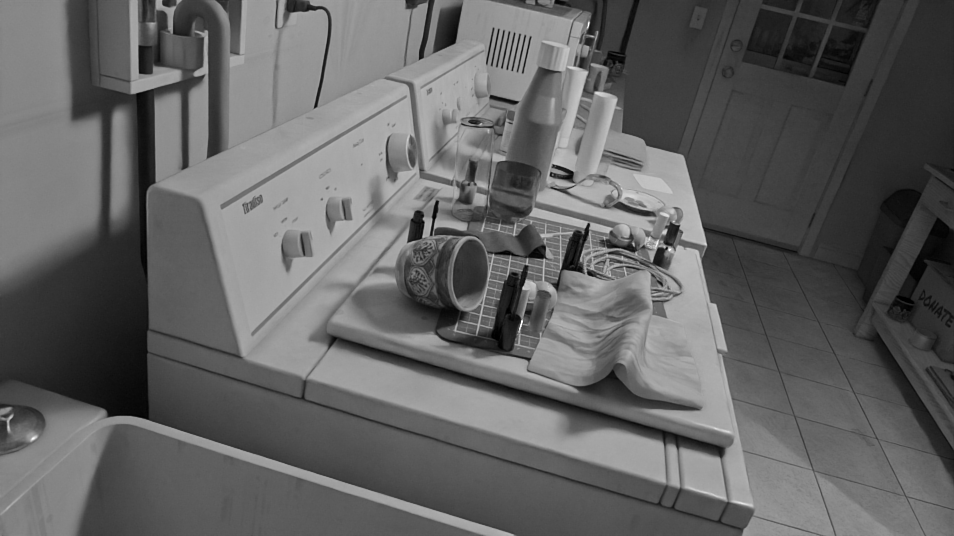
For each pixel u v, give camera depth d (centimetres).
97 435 67.6
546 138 134.0
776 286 365.5
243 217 72.9
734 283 357.8
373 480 75.9
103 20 69.5
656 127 406.5
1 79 61.5
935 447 254.6
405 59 186.4
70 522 66.1
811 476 224.7
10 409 63.7
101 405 90.4
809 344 311.4
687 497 68.4
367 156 107.0
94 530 70.2
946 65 362.4
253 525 70.5
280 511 69.1
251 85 107.5
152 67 75.8
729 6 371.3
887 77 370.7
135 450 70.1
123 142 80.9
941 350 277.1
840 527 205.0
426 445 72.4
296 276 84.5
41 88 66.4
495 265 99.1
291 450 76.6
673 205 149.9
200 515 71.5
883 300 317.9
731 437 73.9
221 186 69.7
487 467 72.0
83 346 83.5
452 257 78.7
